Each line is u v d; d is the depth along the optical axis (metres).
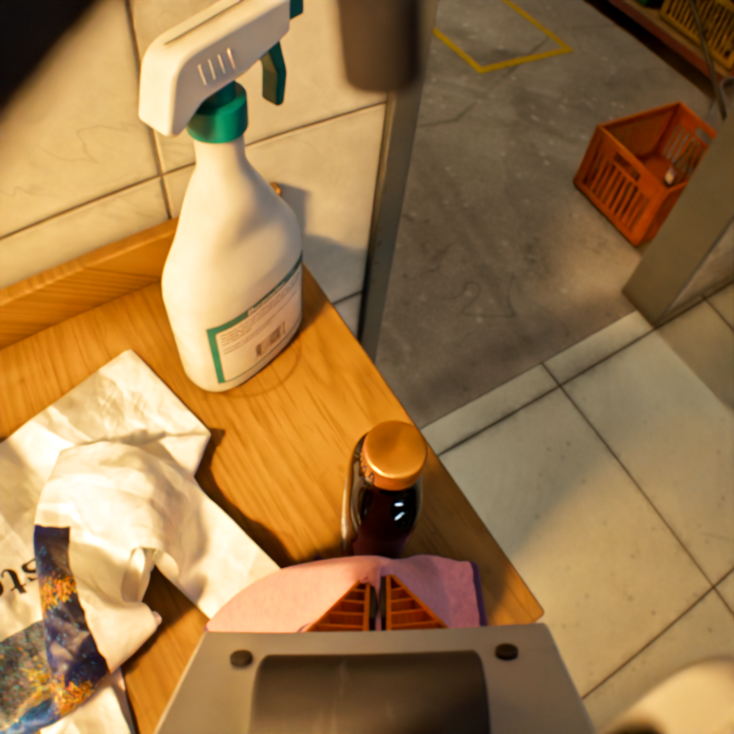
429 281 1.705
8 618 0.348
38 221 0.426
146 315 0.504
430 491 0.452
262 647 0.165
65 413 0.444
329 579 0.264
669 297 1.600
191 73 0.269
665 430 1.540
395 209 0.643
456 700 0.123
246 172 0.346
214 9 0.277
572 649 1.252
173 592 0.399
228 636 0.171
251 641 0.169
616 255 1.826
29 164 0.386
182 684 0.148
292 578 0.303
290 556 0.419
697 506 1.441
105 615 0.338
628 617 1.294
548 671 0.149
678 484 1.466
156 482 0.396
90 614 0.337
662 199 1.670
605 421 1.537
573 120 2.146
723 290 1.806
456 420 1.502
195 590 0.398
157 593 0.397
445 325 1.637
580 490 1.438
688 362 1.654
